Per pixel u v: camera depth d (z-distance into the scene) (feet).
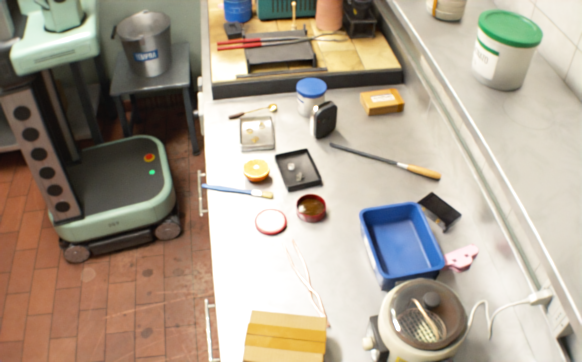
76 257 6.979
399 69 5.178
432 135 4.734
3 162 8.474
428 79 4.810
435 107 4.570
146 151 7.468
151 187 6.985
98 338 6.338
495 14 2.557
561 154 2.302
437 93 4.646
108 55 8.519
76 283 6.879
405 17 3.113
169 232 7.316
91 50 4.689
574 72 2.629
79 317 6.523
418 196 4.250
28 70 4.546
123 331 6.435
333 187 4.283
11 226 7.500
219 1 6.048
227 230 3.944
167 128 9.144
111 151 7.453
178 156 8.659
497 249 3.720
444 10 3.038
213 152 4.520
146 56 7.308
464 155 4.123
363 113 4.955
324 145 4.625
